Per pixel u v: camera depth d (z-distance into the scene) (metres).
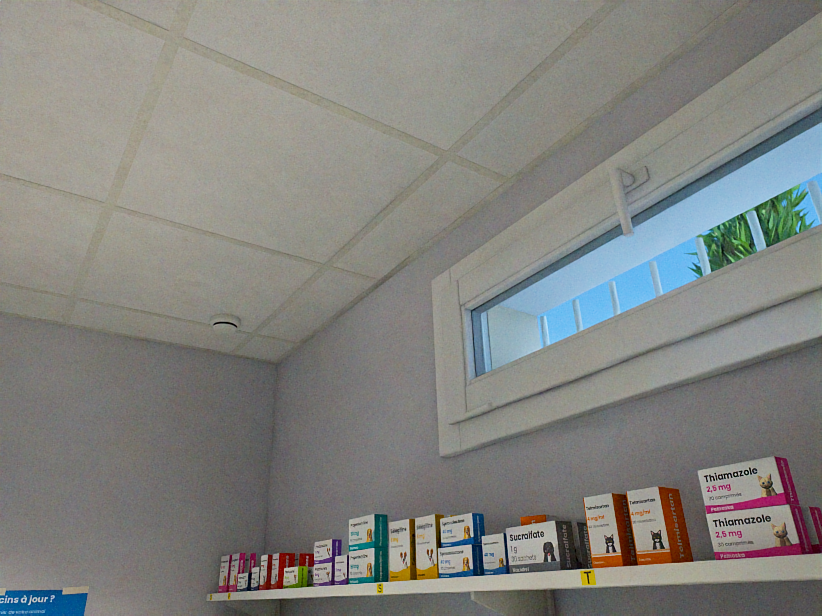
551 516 1.077
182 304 2.046
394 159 1.398
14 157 1.359
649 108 1.185
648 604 0.969
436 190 1.508
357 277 1.901
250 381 2.483
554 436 1.207
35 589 1.855
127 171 1.409
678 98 1.132
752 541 0.685
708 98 1.039
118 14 1.035
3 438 1.950
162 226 1.622
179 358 2.356
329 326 2.216
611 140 1.250
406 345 1.745
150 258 1.770
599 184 1.208
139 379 2.246
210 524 2.199
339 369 2.072
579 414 1.140
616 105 1.257
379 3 1.030
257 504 2.318
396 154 1.382
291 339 2.343
